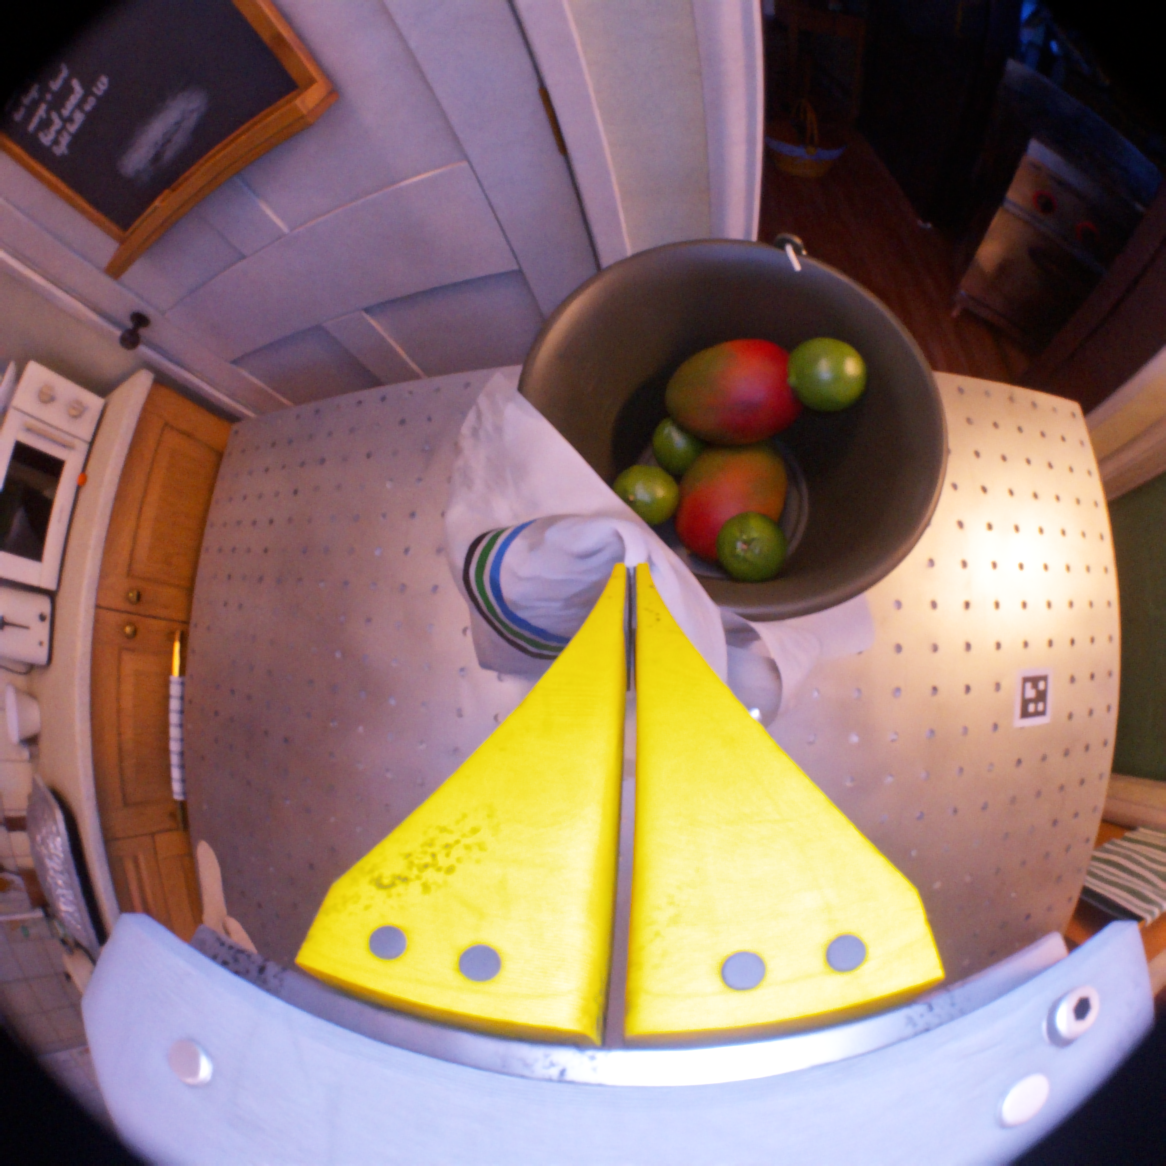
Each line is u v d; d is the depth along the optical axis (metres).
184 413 0.779
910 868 0.375
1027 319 0.879
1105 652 0.343
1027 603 0.399
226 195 0.350
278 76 0.206
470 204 0.453
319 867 0.538
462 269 0.571
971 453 0.452
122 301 0.461
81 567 0.554
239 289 0.536
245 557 0.681
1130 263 0.268
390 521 0.616
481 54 0.245
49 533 0.548
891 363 0.286
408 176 0.404
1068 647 0.368
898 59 0.737
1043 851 0.315
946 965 0.316
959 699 0.405
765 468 0.412
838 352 0.296
